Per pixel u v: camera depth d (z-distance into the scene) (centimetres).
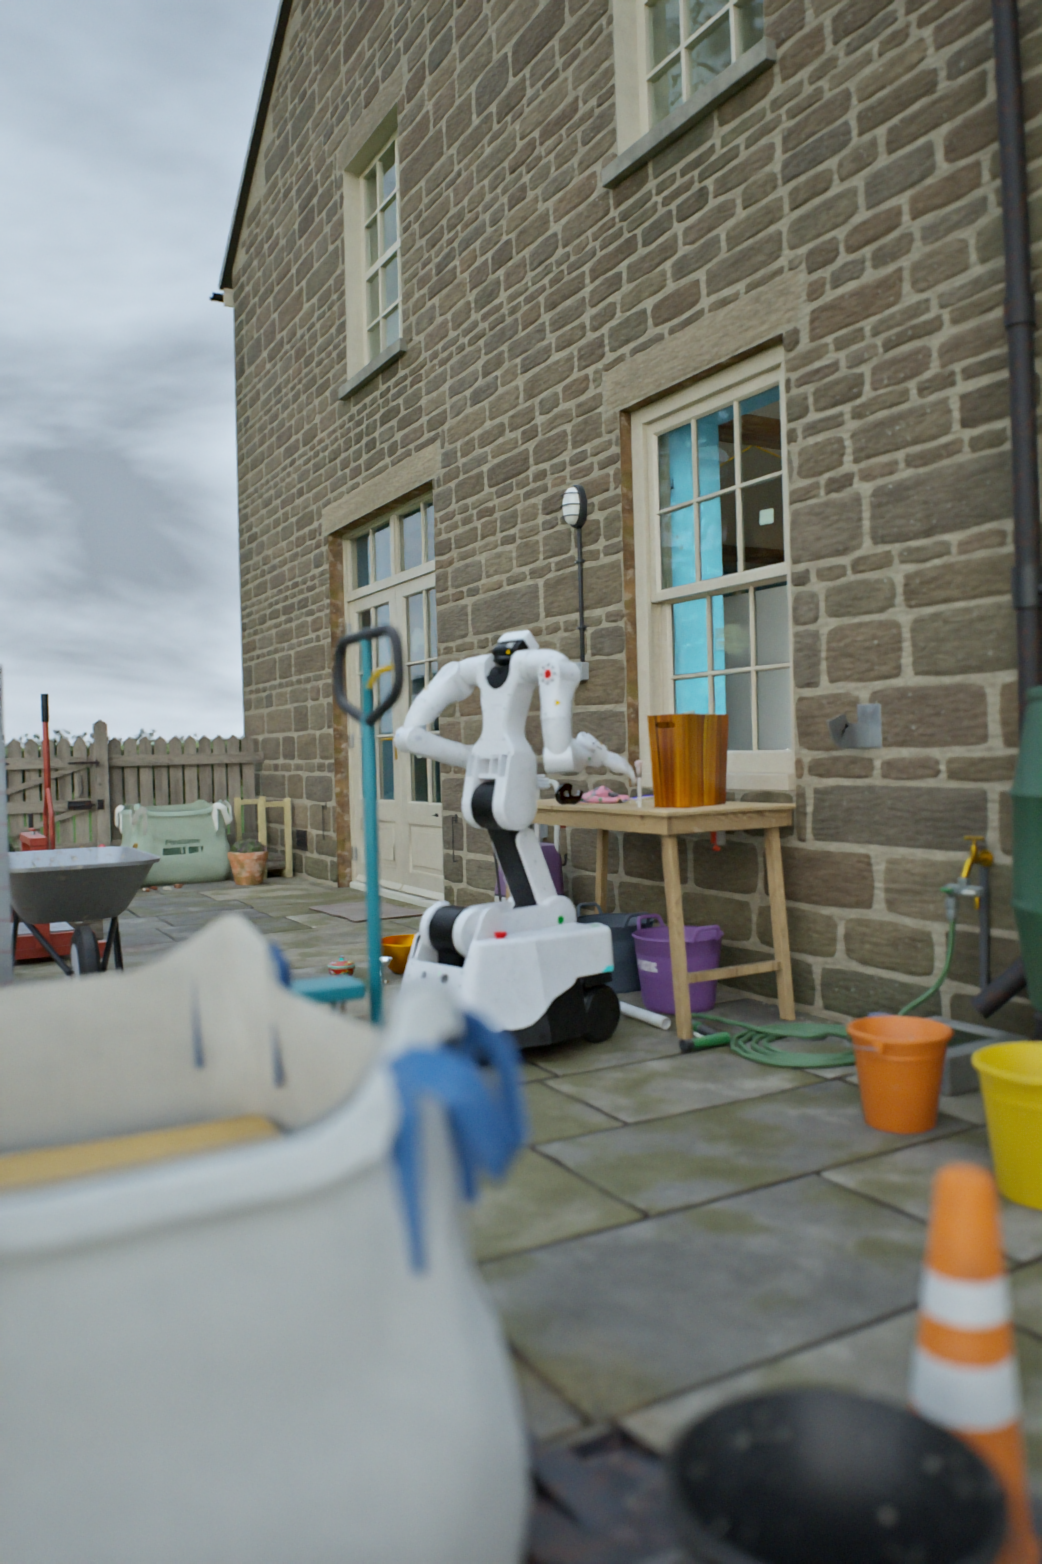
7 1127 163.2
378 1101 104.6
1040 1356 171.3
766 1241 216.8
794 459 397.1
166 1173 95.1
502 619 588.9
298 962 527.7
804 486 393.0
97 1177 93.2
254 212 954.5
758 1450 115.2
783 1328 183.6
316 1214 100.7
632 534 494.4
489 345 591.9
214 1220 96.8
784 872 408.8
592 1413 161.6
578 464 520.7
